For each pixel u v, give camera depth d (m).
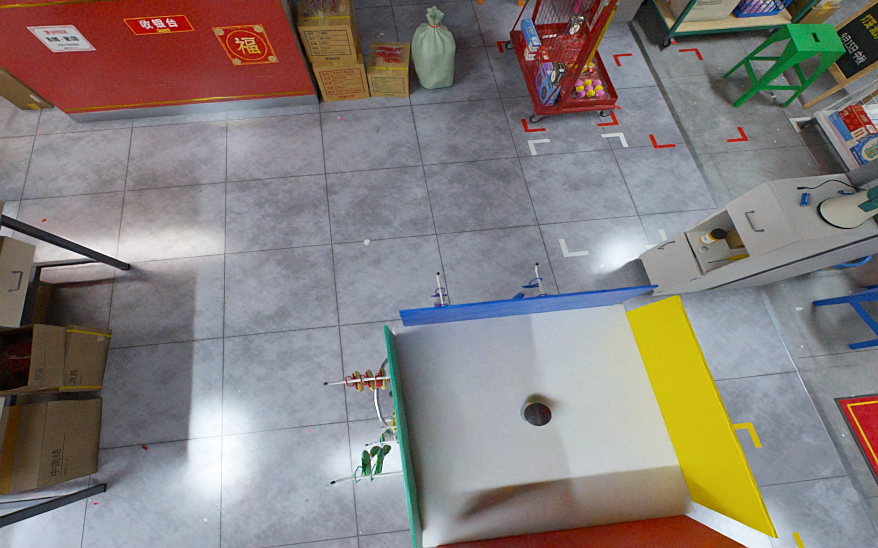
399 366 0.483
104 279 2.179
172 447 1.879
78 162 2.452
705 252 1.785
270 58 2.230
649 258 2.102
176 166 2.444
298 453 1.872
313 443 1.888
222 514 1.781
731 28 2.709
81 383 1.861
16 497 1.802
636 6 2.796
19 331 1.771
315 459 1.863
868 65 2.314
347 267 2.210
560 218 2.326
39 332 1.701
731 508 0.376
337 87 2.517
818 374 2.012
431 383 0.476
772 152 2.500
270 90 2.463
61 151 2.481
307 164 2.454
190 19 1.955
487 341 0.494
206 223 2.304
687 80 2.711
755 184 2.415
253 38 2.095
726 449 0.370
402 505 1.797
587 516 0.427
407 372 0.480
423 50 2.346
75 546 1.736
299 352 2.041
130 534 1.753
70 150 2.484
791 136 2.545
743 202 1.479
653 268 2.081
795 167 2.460
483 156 2.480
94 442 1.856
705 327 2.097
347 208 2.344
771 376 2.008
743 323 2.105
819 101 2.556
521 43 2.635
